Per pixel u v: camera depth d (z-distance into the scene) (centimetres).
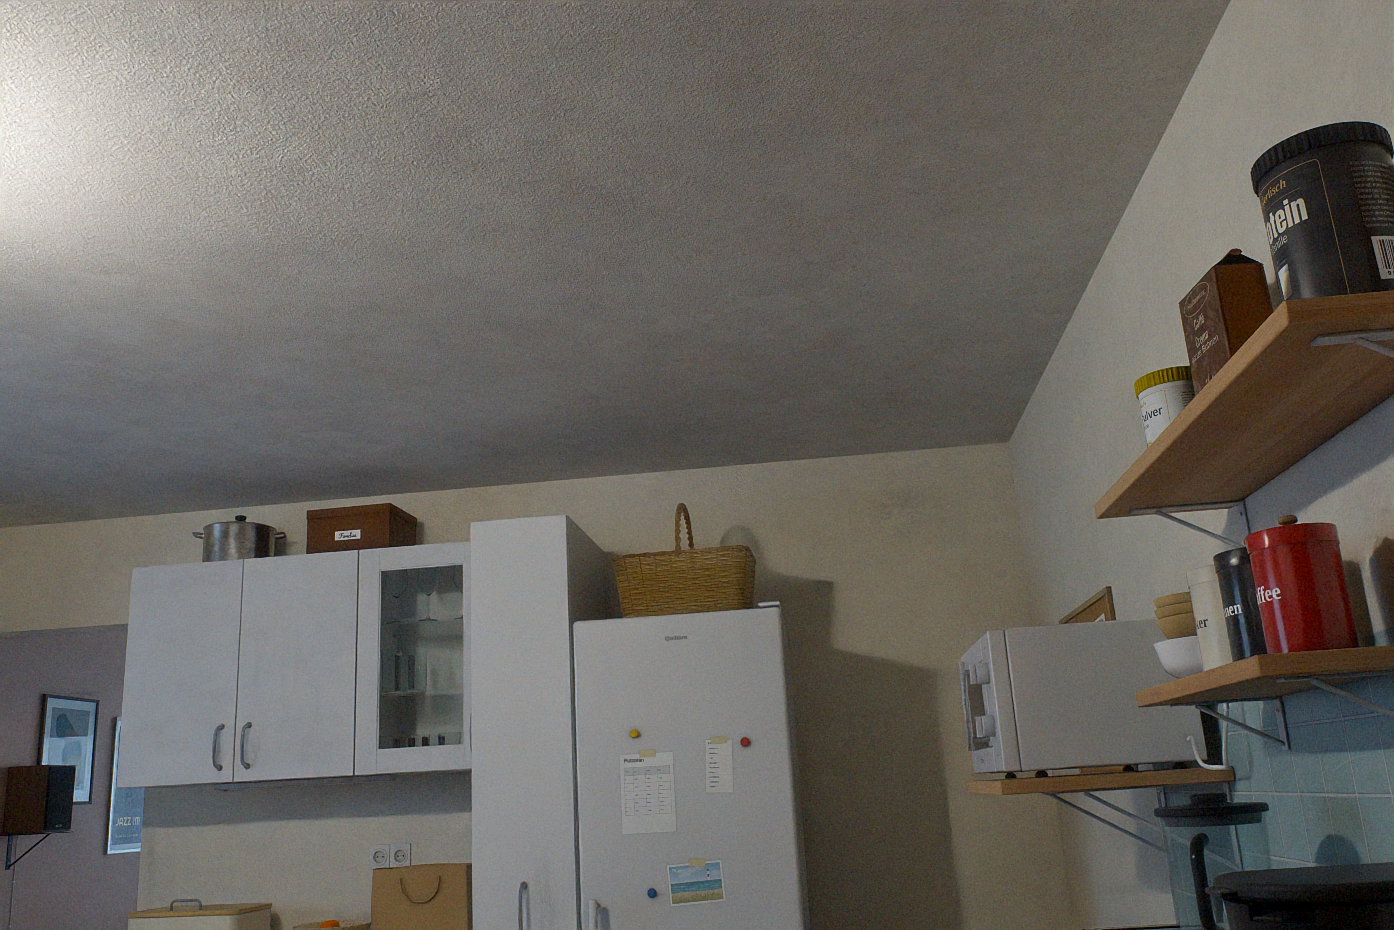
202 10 160.2
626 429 355.9
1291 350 116.3
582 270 247.0
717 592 346.1
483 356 291.4
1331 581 132.6
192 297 248.8
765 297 265.8
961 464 392.6
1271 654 129.6
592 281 252.5
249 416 325.2
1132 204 228.3
